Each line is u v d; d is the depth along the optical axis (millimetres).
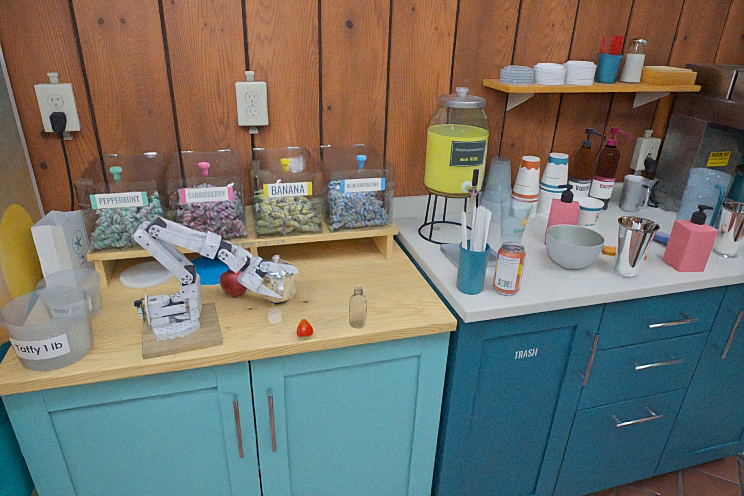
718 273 1382
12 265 1125
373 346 1166
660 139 1814
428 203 1584
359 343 1119
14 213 1161
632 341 1415
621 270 1339
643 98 1713
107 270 1260
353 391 1218
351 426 1266
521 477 1559
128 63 1287
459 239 1536
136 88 1317
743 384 1686
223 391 1104
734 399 1710
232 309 1182
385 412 1278
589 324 1335
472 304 1197
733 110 1556
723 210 1449
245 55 1361
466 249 1191
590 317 1325
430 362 1236
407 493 1439
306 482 1308
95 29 1236
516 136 1688
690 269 1378
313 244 1520
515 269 1198
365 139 1548
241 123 1392
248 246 1295
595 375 1433
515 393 1384
